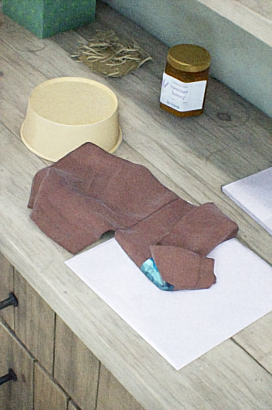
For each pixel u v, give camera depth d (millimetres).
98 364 1017
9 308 1187
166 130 1284
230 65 1376
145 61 1431
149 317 992
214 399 909
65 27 1481
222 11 916
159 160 1225
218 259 1078
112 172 1171
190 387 919
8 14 1506
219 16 1354
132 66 1393
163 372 932
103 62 1390
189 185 1187
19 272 1107
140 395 934
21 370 1235
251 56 1329
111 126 1207
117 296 1013
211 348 964
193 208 1120
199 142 1268
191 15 1408
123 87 1364
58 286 1018
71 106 1218
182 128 1291
